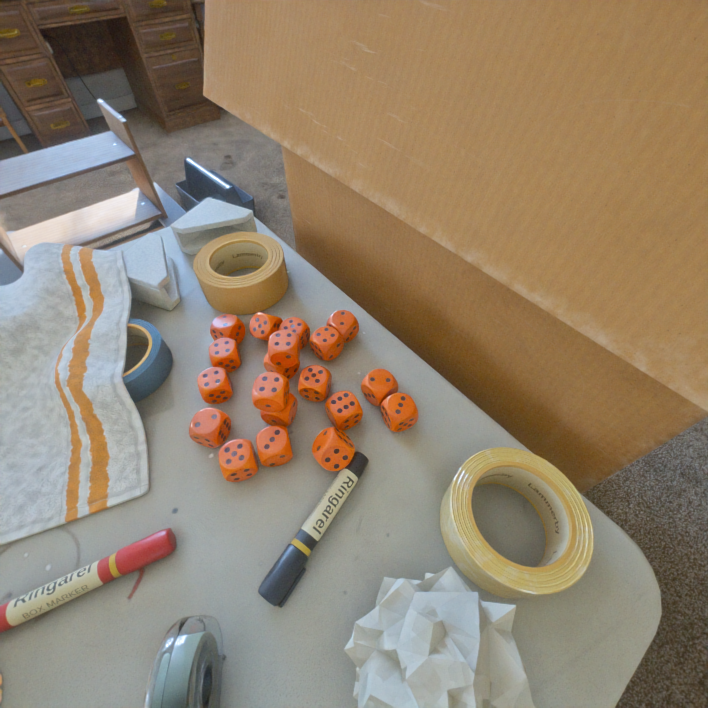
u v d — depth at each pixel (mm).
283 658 272
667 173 178
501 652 224
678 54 165
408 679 202
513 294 368
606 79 185
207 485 349
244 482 351
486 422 389
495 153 232
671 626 883
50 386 388
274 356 378
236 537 322
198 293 510
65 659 272
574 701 258
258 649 275
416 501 340
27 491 339
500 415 484
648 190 184
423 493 345
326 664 270
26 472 352
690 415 295
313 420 391
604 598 295
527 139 217
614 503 1053
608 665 270
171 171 2234
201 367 433
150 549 298
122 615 288
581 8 185
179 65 2380
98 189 2112
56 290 446
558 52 196
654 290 193
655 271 191
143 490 342
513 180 228
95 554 314
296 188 598
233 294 454
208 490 346
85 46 2443
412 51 254
